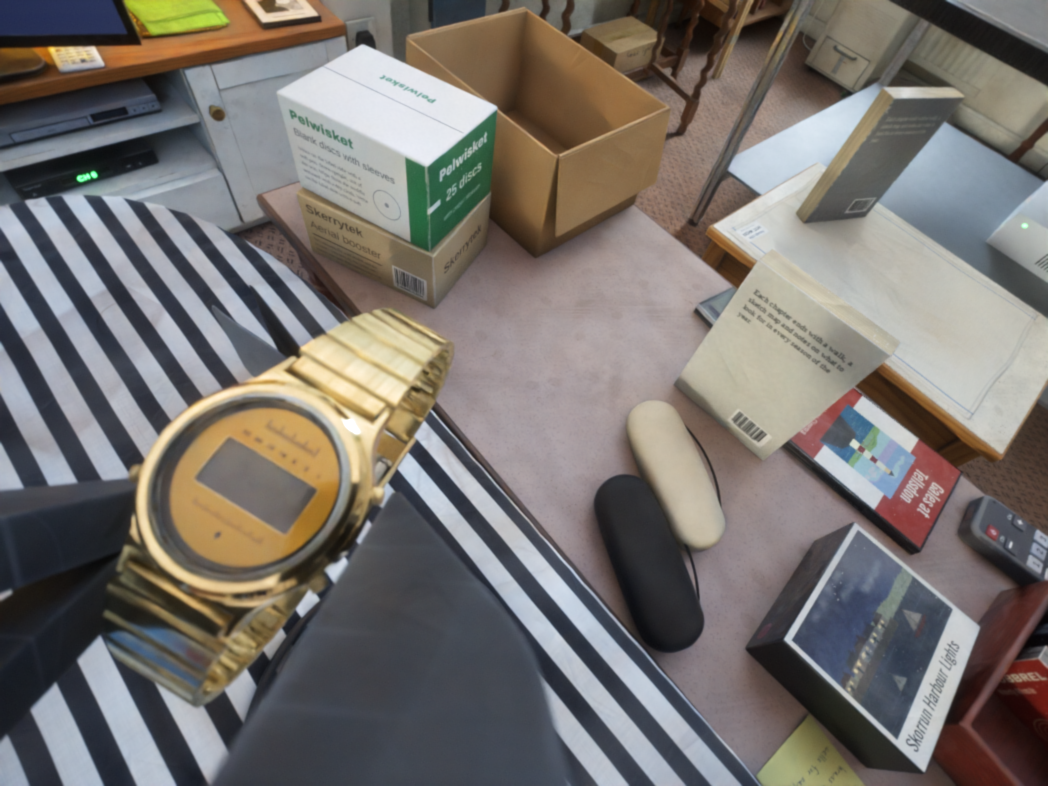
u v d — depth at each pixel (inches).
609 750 14.42
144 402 17.44
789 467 23.02
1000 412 26.97
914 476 23.22
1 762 12.29
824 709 17.04
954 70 102.84
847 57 102.51
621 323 25.86
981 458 62.10
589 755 14.28
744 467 22.63
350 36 56.20
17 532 2.50
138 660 2.91
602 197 26.13
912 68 110.08
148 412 17.29
